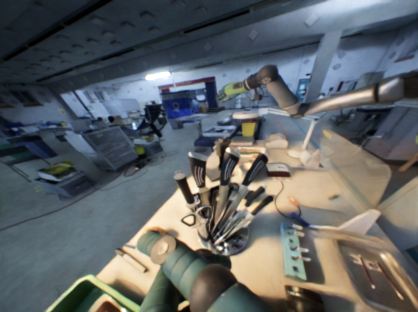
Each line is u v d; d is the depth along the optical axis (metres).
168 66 6.507
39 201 1.692
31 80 8.799
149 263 0.368
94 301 0.303
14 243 1.152
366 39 7.022
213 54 5.575
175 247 0.072
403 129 1.486
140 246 0.081
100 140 1.881
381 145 1.732
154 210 1.353
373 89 0.437
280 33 4.568
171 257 0.067
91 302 0.302
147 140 2.907
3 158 3.813
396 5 3.556
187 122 5.501
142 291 0.314
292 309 0.238
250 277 0.318
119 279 0.340
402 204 0.429
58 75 8.320
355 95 0.474
